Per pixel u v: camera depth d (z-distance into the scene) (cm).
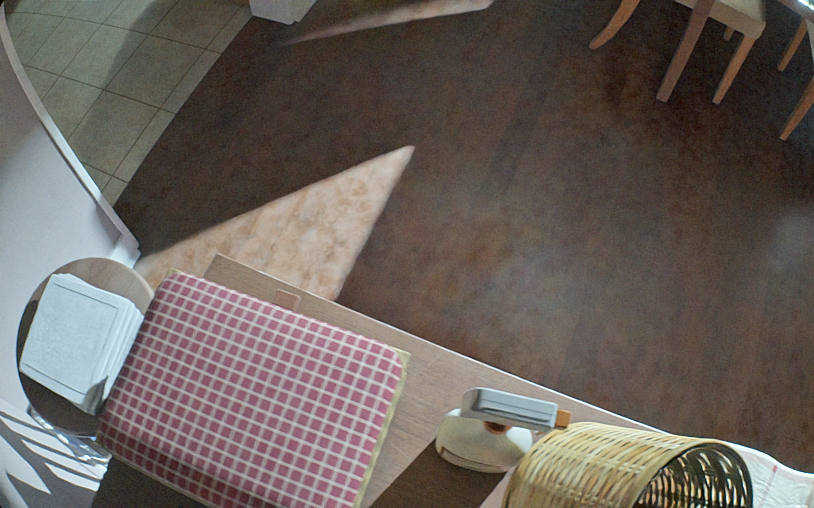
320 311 86.3
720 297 181.4
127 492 74.1
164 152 199.9
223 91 211.2
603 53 222.6
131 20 229.4
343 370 64.2
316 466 59.9
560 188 196.4
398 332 85.3
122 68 217.3
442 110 208.4
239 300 67.8
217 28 225.3
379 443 64.5
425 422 80.1
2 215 119.1
